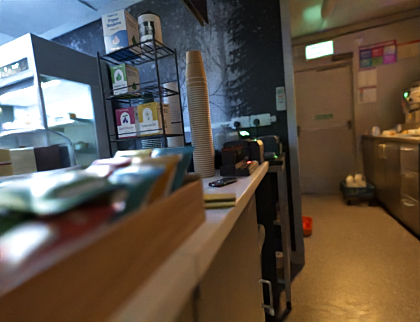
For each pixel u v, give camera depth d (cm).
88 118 199.2
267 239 126.9
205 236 34.8
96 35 221.1
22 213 22.5
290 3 238.2
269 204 124.1
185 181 40.9
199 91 83.7
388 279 143.4
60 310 15.5
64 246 18.3
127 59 83.7
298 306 128.5
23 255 16.7
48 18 223.6
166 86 91.8
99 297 18.5
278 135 164.7
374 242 189.5
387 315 116.8
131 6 201.3
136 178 28.7
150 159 39.0
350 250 180.9
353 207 274.6
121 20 75.0
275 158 122.8
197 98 83.8
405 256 165.9
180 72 189.9
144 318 19.6
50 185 22.7
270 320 120.7
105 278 19.2
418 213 178.2
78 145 202.0
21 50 159.3
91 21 221.1
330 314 120.9
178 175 37.3
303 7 248.4
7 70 167.8
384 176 241.2
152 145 97.5
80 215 21.2
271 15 157.1
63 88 199.3
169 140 93.7
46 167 72.8
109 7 210.5
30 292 13.8
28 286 13.8
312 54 319.4
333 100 327.5
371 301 127.0
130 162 40.7
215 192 62.4
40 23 230.7
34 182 23.4
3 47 167.1
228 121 178.4
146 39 69.0
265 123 164.1
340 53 312.4
